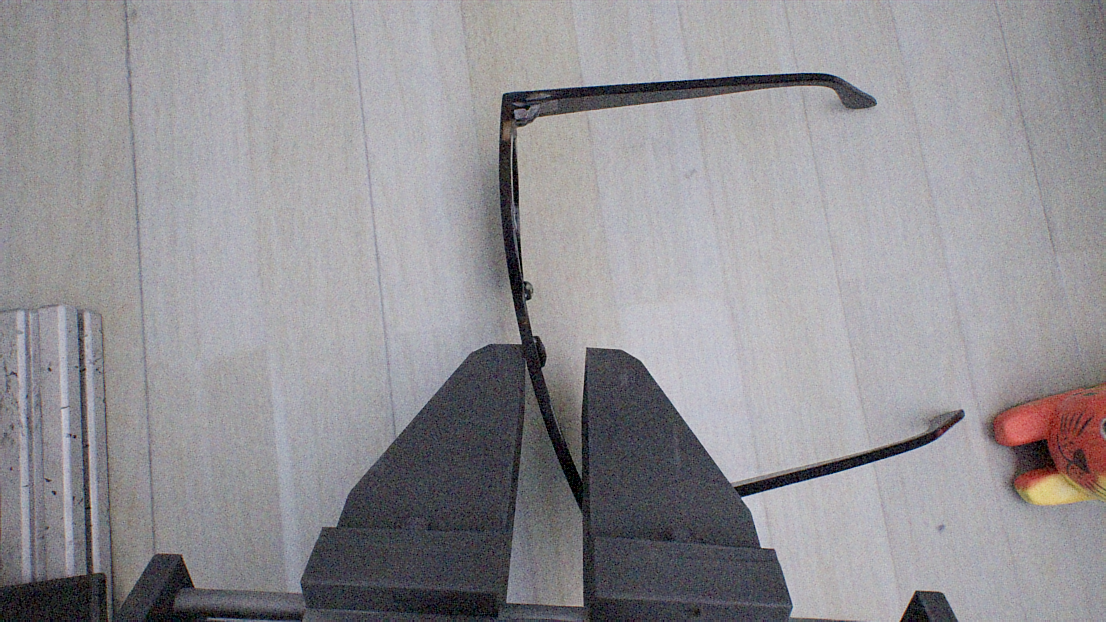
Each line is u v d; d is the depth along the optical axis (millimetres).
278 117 240
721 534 138
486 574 120
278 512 221
